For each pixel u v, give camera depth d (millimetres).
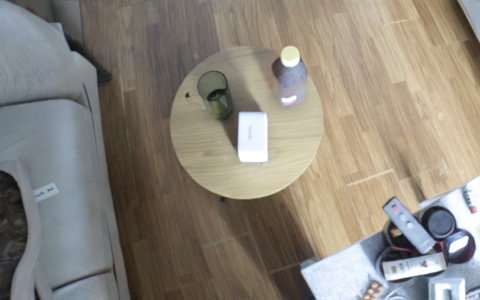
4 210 677
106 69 1215
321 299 807
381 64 1605
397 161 1470
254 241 1196
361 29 1639
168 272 1051
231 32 1448
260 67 972
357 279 851
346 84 1523
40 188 709
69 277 678
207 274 1095
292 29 1539
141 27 1321
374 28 1661
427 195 1455
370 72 1575
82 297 677
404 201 1419
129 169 1125
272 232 1229
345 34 1606
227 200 1217
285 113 950
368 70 1576
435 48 1719
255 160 862
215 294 1078
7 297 616
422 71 1653
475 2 1518
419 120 1563
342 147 1424
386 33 1670
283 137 926
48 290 655
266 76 969
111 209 932
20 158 721
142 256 1040
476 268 948
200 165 831
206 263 1108
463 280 851
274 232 1231
